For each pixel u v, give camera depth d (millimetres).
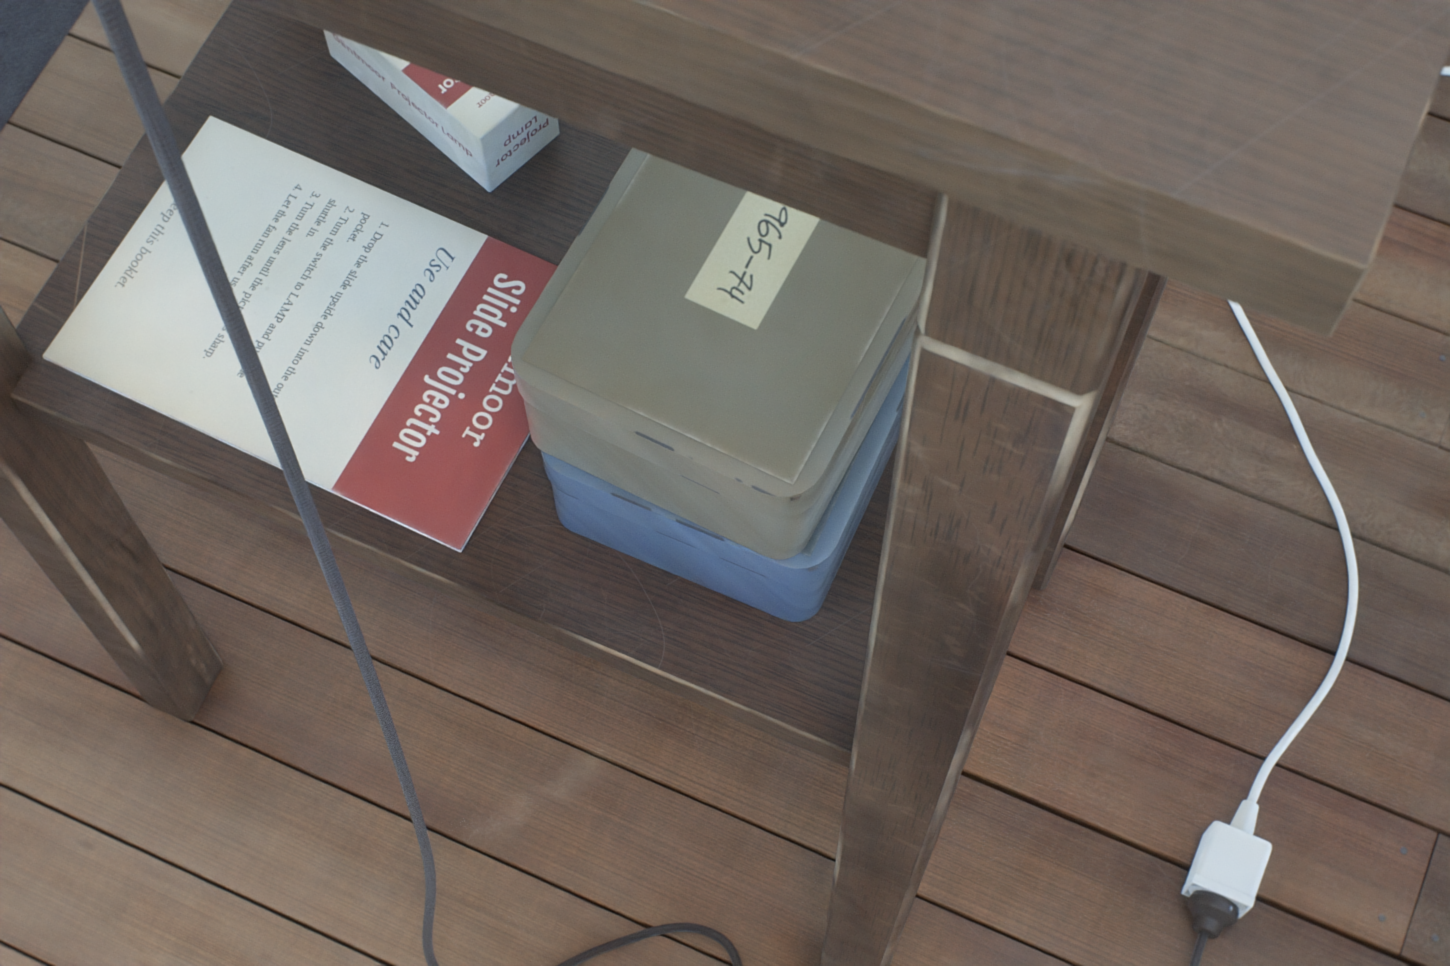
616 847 1266
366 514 898
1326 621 1321
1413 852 1261
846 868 923
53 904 1254
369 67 964
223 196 959
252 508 913
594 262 794
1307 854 1261
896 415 842
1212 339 1402
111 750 1293
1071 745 1289
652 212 803
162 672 1220
